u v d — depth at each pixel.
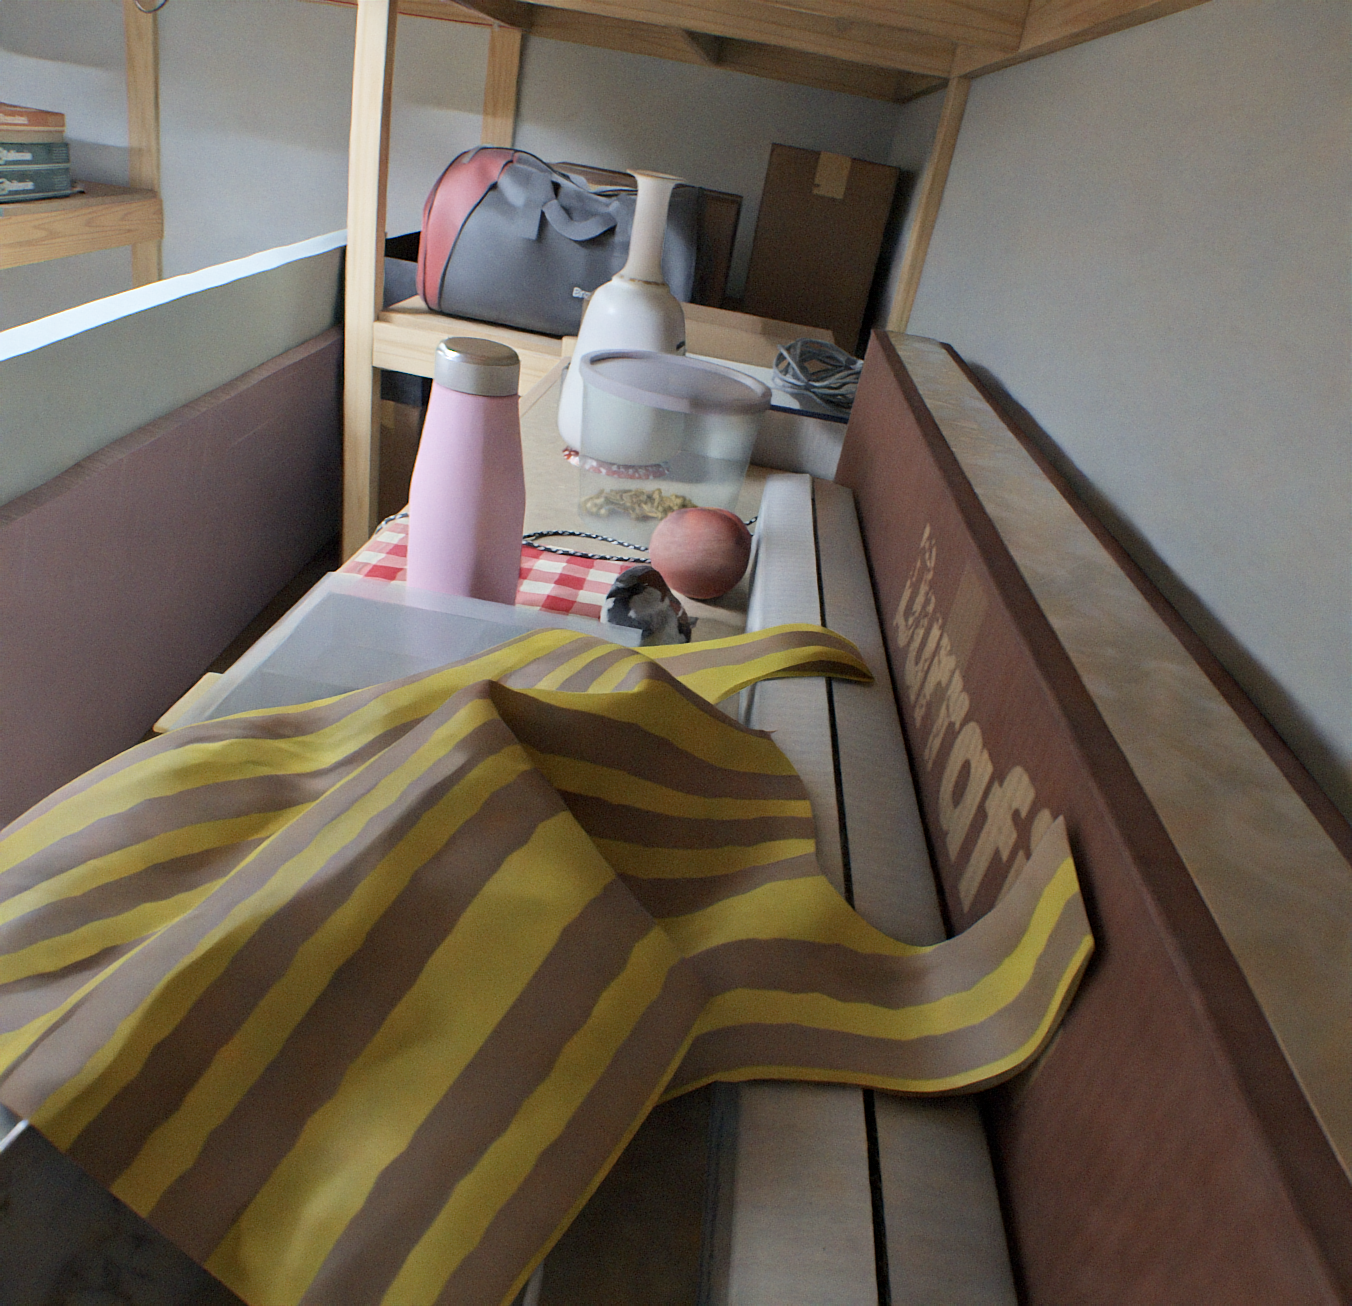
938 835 0.391
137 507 1.096
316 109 2.044
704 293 1.422
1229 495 0.419
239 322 1.267
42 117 1.752
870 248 1.578
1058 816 0.281
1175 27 0.568
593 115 2.009
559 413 0.941
